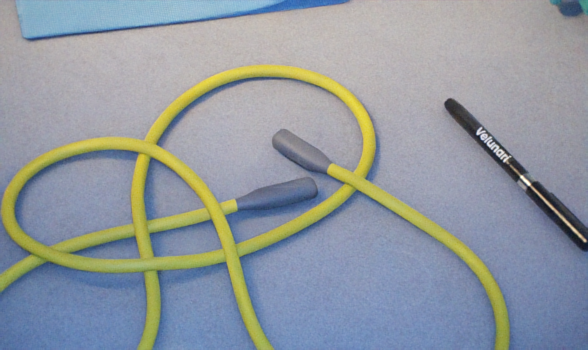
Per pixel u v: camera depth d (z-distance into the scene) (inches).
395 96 38.22
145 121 37.27
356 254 34.63
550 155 37.01
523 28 40.15
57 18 39.44
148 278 33.50
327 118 37.59
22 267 33.62
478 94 38.38
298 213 35.41
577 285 34.27
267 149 36.78
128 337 32.80
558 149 37.16
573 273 34.51
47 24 39.29
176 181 35.95
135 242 34.62
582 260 34.78
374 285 34.03
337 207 35.59
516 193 36.11
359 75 38.69
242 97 37.98
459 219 35.48
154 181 35.92
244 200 35.00
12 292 33.52
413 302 33.75
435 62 39.13
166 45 39.17
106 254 34.35
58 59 38.65
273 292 33.78
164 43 39.22
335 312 33.47
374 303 33.69
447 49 39.49
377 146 37.00
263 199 35.03
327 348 32.80
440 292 33.97
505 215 35.62
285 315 33.36
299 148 36.09
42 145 36.58
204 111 37.59
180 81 38.28
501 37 39.88
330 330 33.13
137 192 34.90
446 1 40.79
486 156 36.91
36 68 38.39
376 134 37.28
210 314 33.30
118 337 32.79
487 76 38.84
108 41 39.19
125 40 39.24
